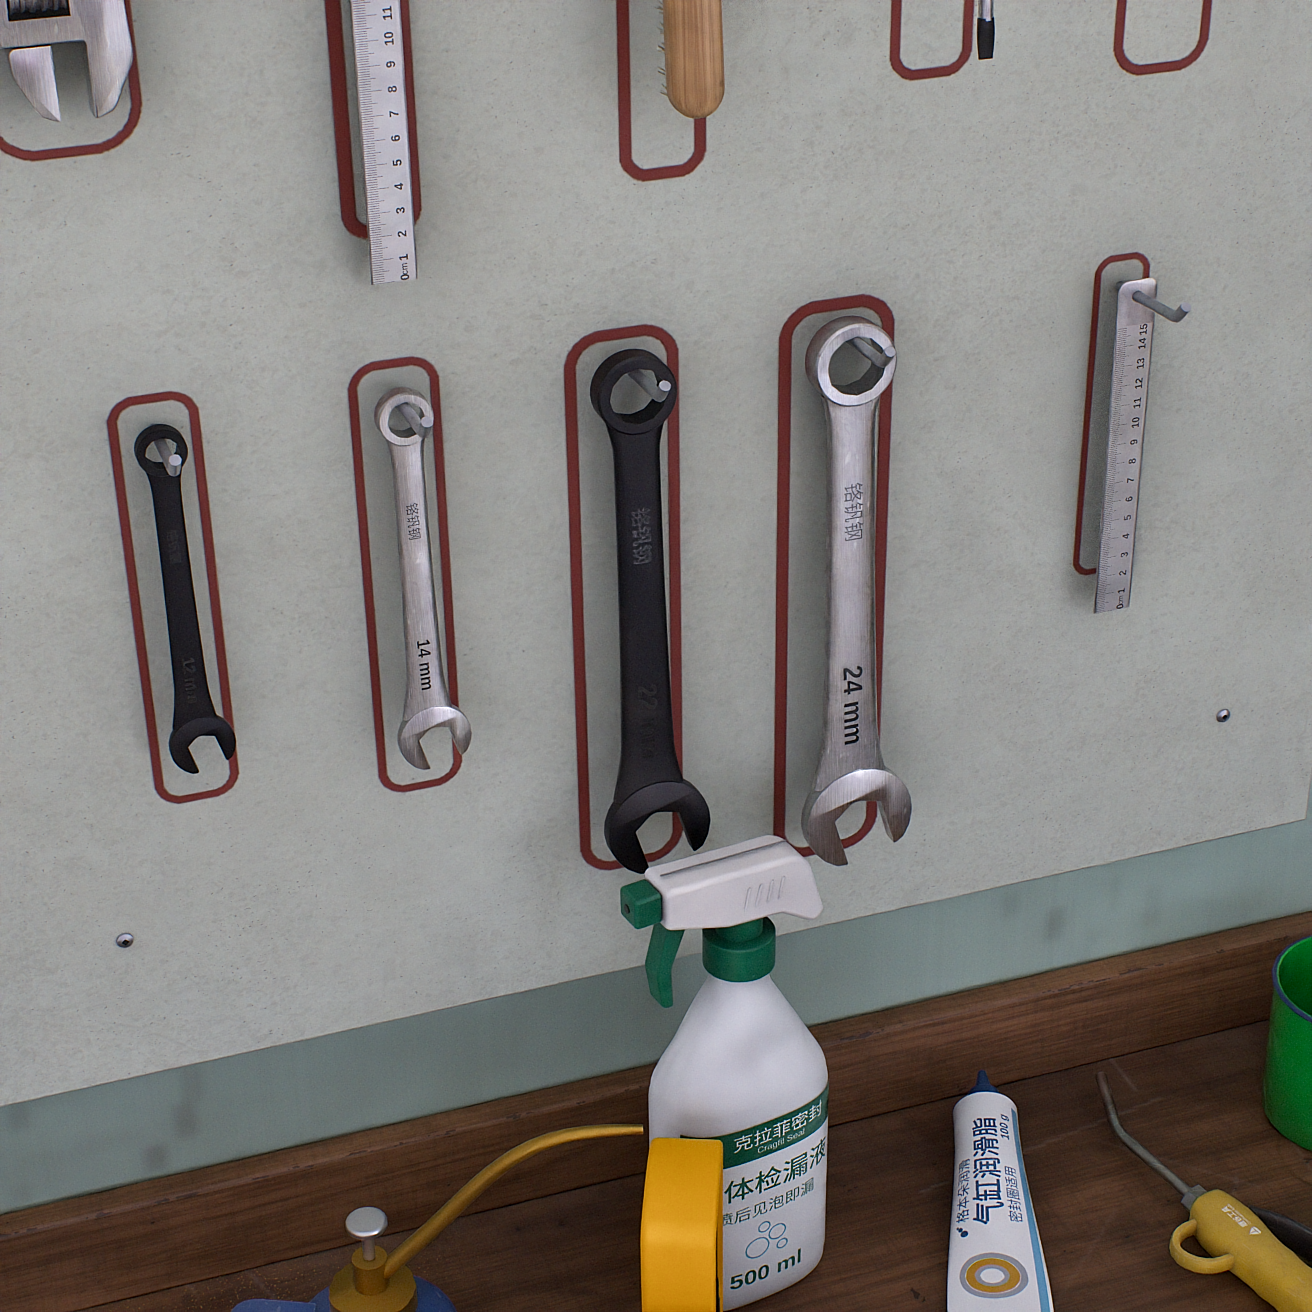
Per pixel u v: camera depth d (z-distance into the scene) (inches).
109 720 43.07
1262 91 44.95
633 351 42.52
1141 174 44.91
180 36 38.10
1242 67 44.58
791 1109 47.64
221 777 44.33
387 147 39.28
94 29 36.58
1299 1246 50.33
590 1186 52.65
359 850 46.01
